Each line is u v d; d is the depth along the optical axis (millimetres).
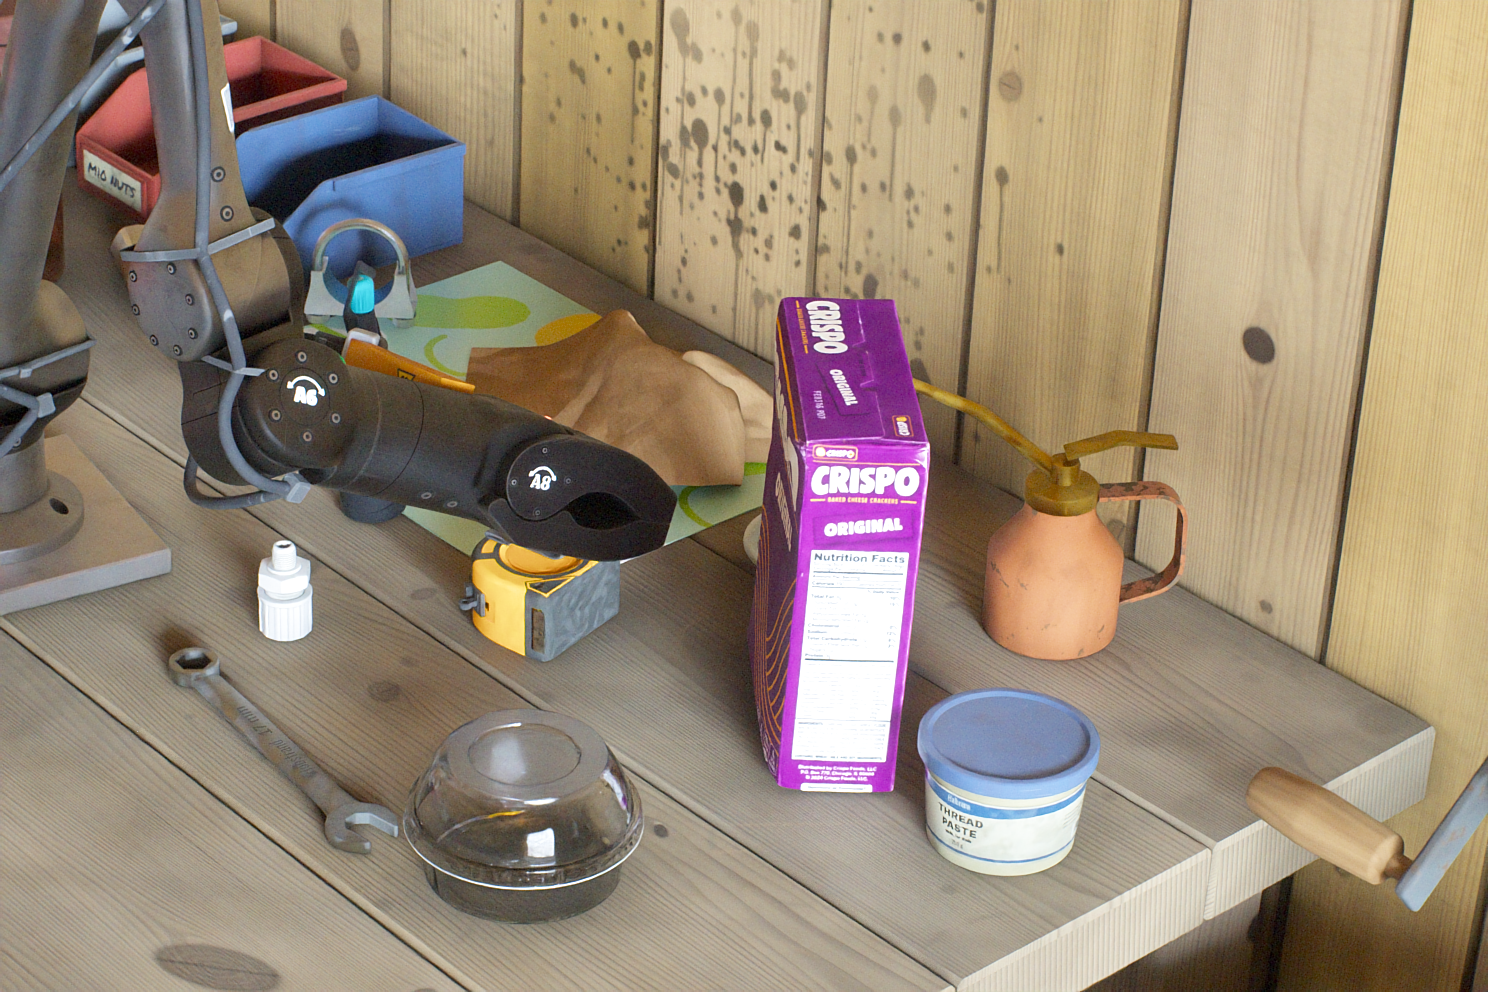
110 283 2399
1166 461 2097
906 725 1969
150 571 2064
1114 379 2108
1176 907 1873
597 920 1801
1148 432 2101
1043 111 2084
